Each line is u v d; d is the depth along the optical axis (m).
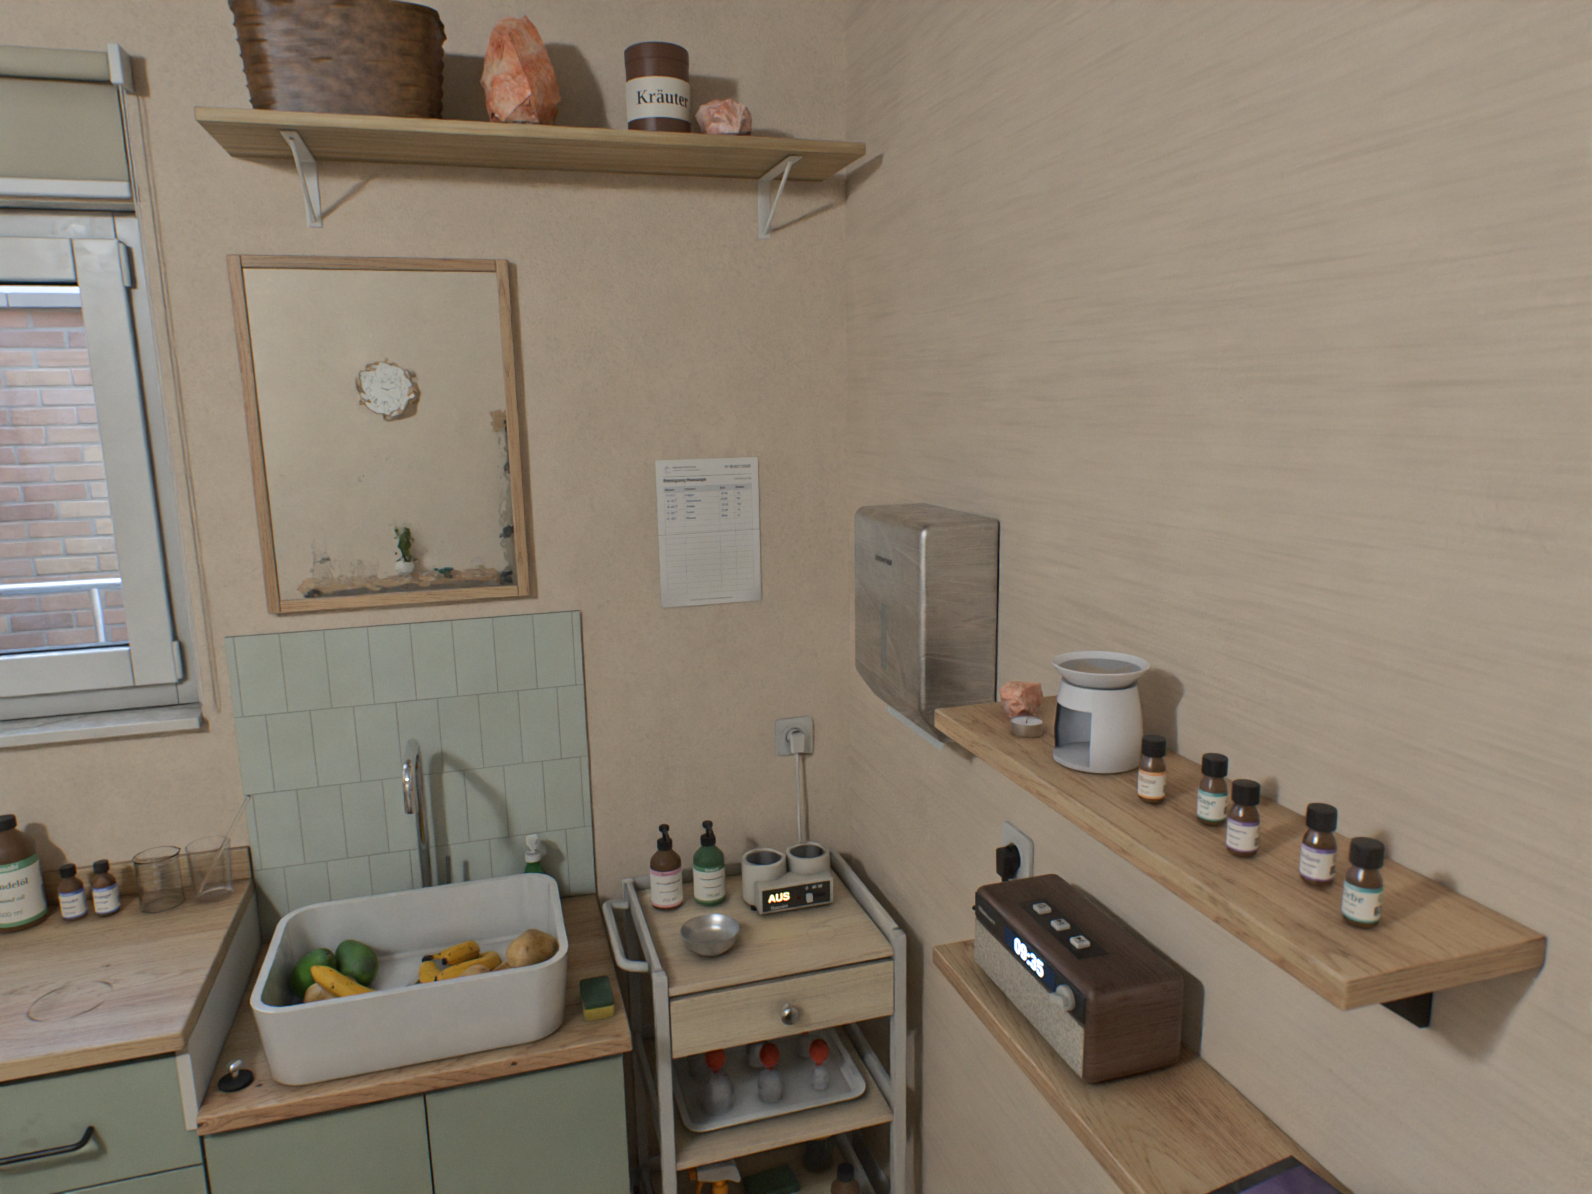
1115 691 1.102
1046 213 1.361
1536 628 0.766
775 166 1.879
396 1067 1.591
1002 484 1.528
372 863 2.003
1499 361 0.779
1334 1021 0.983
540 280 1.915
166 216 1.727
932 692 1.553
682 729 2.149
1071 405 1.337
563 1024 1.698
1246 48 1.001
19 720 1.852
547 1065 1.633
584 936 1.975
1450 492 0.826
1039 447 1.420
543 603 2.021
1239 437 1.049
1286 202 0.967
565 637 2.036
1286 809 1.012
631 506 2.038
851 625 2.205
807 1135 1.900
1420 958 0.745
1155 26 1.126
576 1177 1.708
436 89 1.650
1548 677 0.760
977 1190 1.795
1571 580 0.739
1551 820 0.766
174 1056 1.488
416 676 1.966
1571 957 0.759
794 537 2.147
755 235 2.016
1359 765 0.933
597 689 2.082
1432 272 0.827
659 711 2.128
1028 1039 1.213
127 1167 1.495
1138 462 1.211
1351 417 0.913
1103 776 1.108
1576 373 0.725
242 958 1.821
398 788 1.993
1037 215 1.383
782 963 1.838
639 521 2.047
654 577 2.076
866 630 1.747
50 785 1.825
